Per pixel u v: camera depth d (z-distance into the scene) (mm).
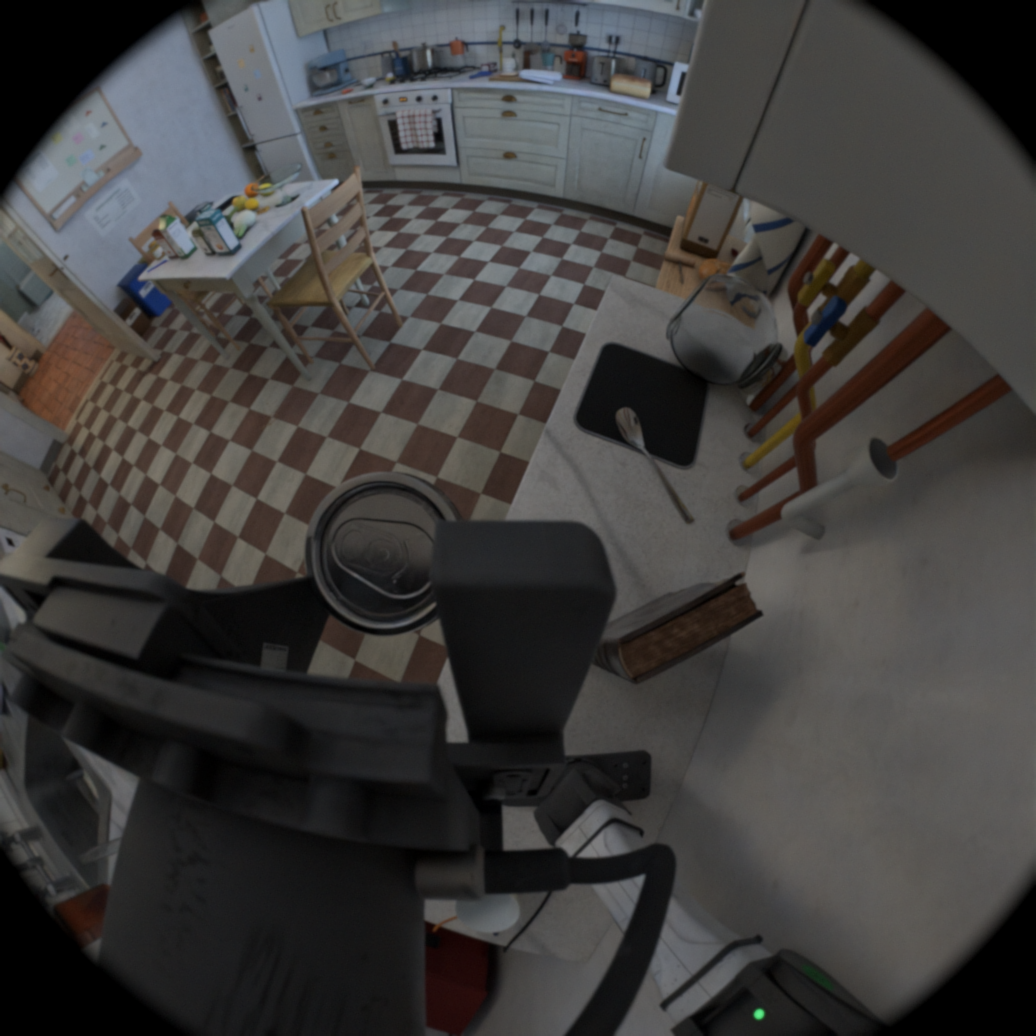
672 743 433
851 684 232
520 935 339
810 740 248
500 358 1669
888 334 279
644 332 631
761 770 290
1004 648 106
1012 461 124
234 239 890
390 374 1638
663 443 558
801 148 70
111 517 1394
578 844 250
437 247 1953
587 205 2035
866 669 222
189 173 1537
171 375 1684
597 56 1124
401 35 1197
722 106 70
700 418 575
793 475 450
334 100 1424
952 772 107
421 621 127
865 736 192
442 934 584
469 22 1105
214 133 1469
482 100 1412
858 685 223
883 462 229
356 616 124
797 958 94
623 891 189
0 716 295
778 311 624
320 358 1677
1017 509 117
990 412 145
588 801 280
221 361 1696
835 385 384
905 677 179
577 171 1769
